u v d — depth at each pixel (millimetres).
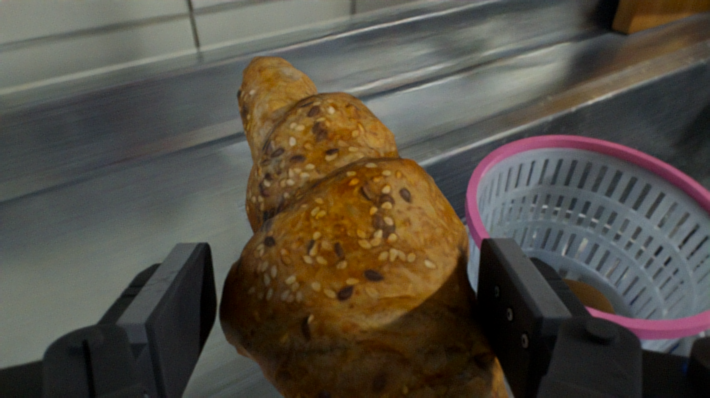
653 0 488
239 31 344
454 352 106
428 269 107
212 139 356
